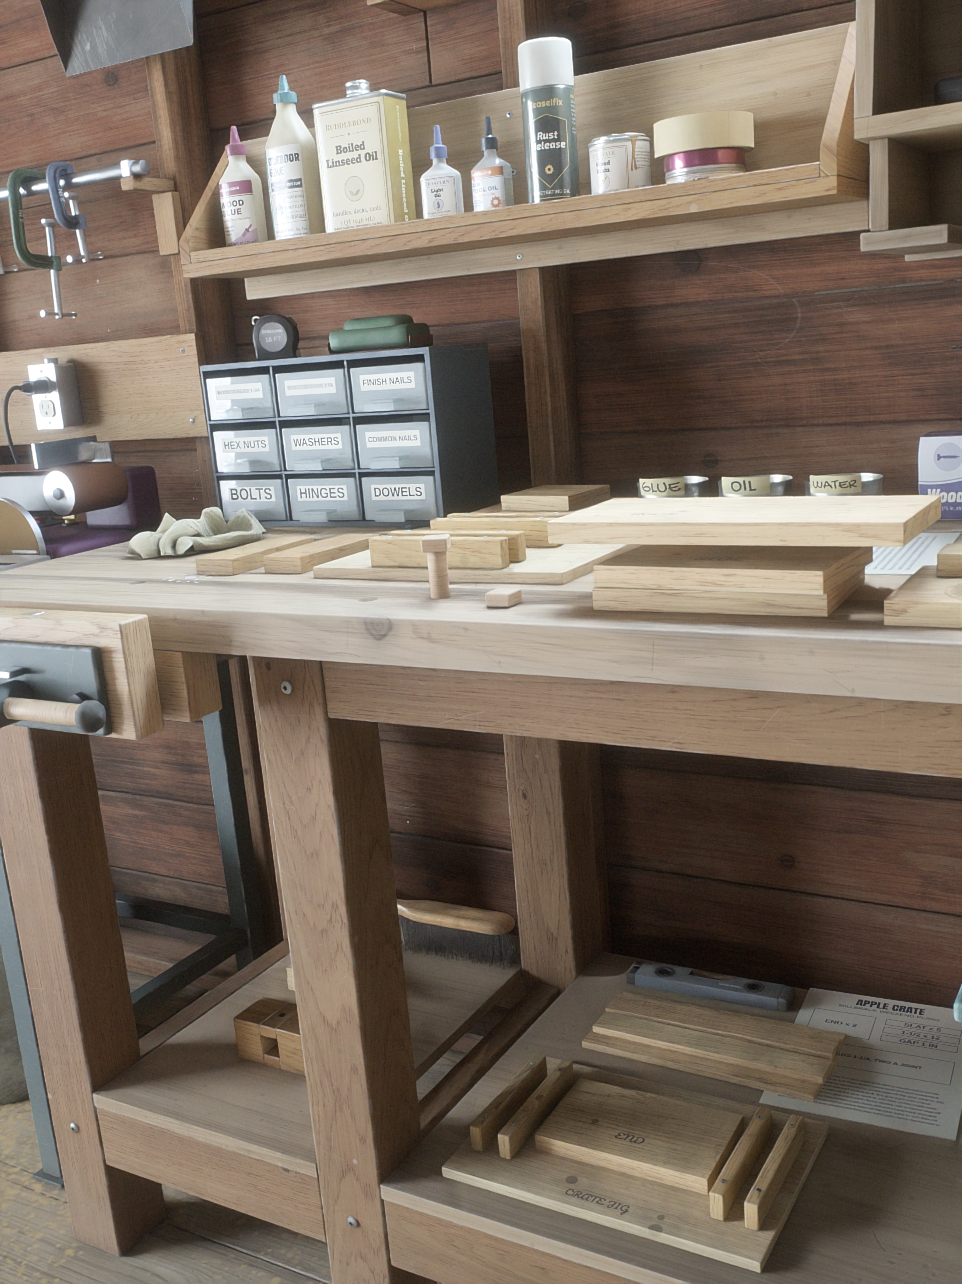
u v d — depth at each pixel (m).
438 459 1.638
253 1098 1.571
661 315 1.704
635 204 1.438
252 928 2.175
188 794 2.392
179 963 2.065
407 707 1.211
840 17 1.505
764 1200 1.262
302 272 1.843
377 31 1.810
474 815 2.068
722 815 1.843
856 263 1.562
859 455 1.618
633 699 1.087
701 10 1.582
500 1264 1.330
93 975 1.605
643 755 1.881
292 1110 1.539
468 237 1.553
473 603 1.160
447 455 1.655
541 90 1.501
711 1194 1.269
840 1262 1.219
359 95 1.623
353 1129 1.388
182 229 1.950
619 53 1.646
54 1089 1.651
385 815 1.363
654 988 1.749
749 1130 1.361
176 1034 1.737
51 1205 1.790
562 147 1.517
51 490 1.813
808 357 1.621
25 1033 1.791
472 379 1.700
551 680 1.123
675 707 1.069
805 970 1.836
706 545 1.138
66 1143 1.667
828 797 1.754
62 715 1.207
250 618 1.214
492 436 1.754
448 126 1.672
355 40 1.830
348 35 1.834
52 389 2.086
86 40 1.901
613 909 1.976
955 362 1.535
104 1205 1.658
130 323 2.175
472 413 1.705
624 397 1.759
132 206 2.111
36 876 1.559
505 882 2.068
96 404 2.113
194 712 1.293
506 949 1.833
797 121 1.454
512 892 2.066
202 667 1.300
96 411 2.117
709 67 1.488
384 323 1.674
